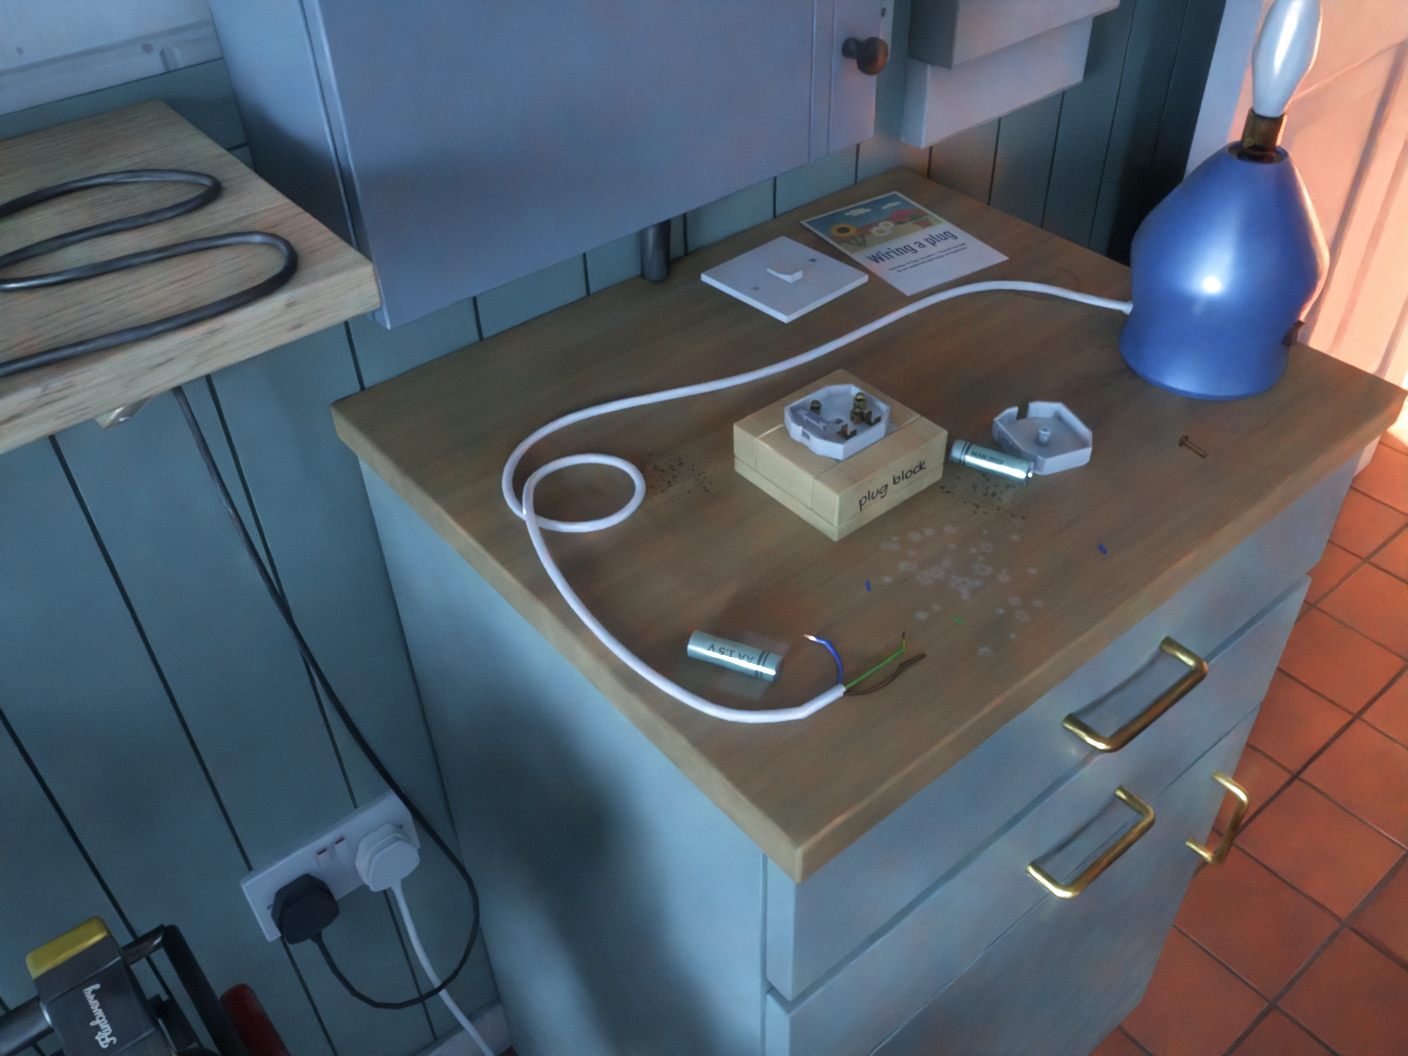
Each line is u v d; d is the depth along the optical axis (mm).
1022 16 1014
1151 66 1266
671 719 609
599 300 916
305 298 501
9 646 761
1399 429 2227
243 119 688
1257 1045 1374
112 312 488
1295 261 742
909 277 930
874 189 1045
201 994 568
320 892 1019
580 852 839
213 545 820
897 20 993
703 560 696
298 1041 1149
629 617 663
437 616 860
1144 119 1307
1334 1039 1378
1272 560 837
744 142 756
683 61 695
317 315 509
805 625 656
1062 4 1041
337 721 976
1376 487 2105
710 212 964
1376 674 1785
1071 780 792
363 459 813
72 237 529
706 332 879
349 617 930
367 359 826
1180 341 787
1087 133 1250
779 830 558
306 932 1031
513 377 840
